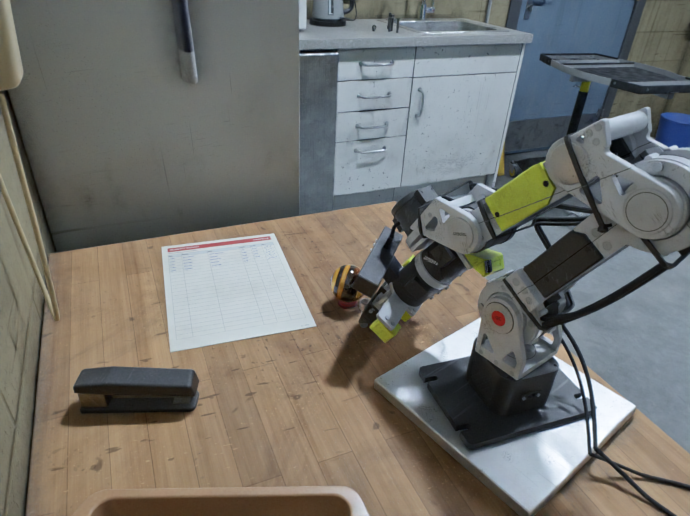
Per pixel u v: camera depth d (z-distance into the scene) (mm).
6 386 534
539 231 575
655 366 1849
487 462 555
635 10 3442
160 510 462
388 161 2630
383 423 615
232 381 663
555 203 501
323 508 471
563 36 3344
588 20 3358
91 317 760
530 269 516
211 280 853
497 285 562
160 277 856
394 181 2710
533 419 597
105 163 942
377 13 2782
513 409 598
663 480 560
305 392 652
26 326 665
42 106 856
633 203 407
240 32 919
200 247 942
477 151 2829
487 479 542
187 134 974
